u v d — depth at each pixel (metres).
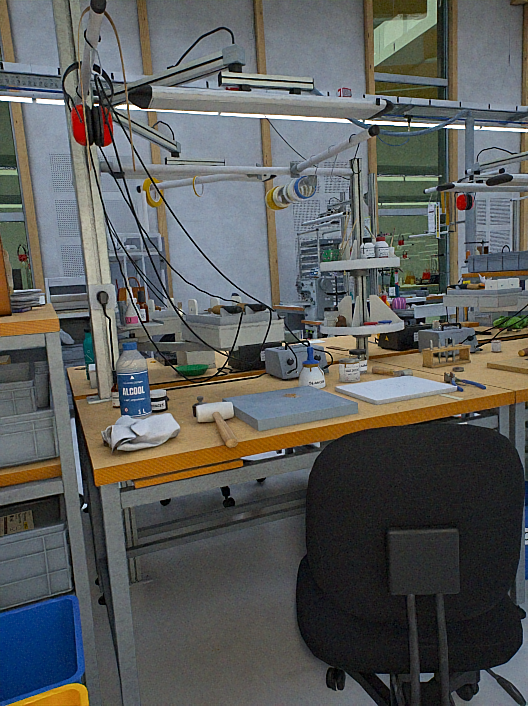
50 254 7.208
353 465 0.876
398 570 0.895
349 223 8.943
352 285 9.110
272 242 8.338
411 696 0.914
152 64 7.457
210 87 5.781
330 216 5.851
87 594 1.223
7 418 1.179
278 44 8.130
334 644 0.993
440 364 2.063
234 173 2.052
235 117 7.992
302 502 2.699
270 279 8.490
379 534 0.910
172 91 1.375
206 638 1.725
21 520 1.586
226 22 7.792
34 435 1.204
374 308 2.320
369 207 5.311
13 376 1.645
